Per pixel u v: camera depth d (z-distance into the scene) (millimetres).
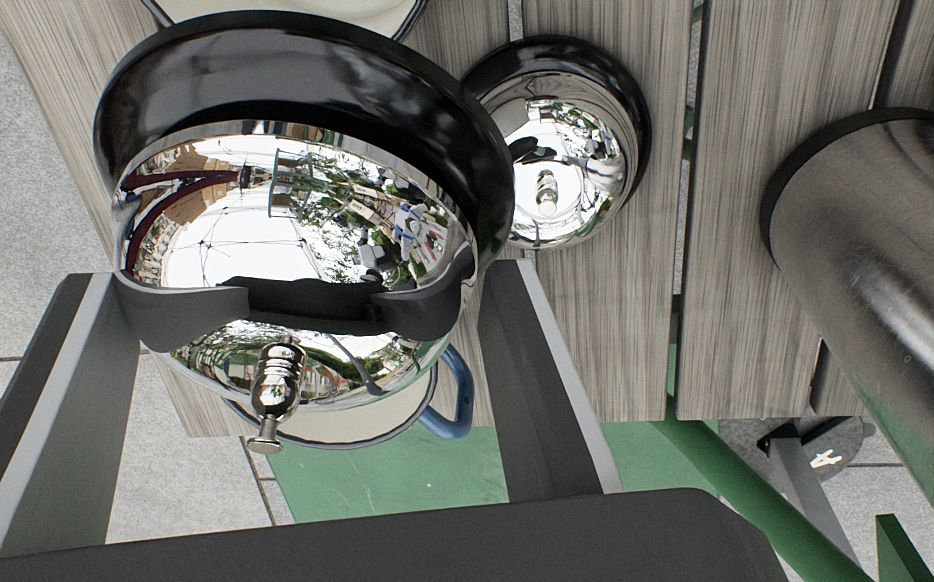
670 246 308
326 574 72
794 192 265
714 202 296
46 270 1070
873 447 1154
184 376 132
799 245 253
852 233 226
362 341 118
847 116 274
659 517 80
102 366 117
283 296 110
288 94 115
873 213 223
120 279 119
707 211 298
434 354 132
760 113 275
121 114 124
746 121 277
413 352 126
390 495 623
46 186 992
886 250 210
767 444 1125
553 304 329
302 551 73
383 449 592
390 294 115
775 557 92
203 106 117
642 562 76
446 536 76
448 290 125
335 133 113
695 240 306
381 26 232
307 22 114
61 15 272
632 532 78
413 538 75
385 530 76
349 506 634
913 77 265
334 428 283
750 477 366
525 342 117
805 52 262
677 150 285
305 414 286
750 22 257
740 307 323
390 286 114
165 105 119
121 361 126
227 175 109
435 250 121
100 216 319
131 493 1336
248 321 112
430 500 623
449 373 356
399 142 121
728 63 265
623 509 80
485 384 358
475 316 335
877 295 205
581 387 109
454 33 265
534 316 123
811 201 253
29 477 90
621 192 255
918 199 215
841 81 267
